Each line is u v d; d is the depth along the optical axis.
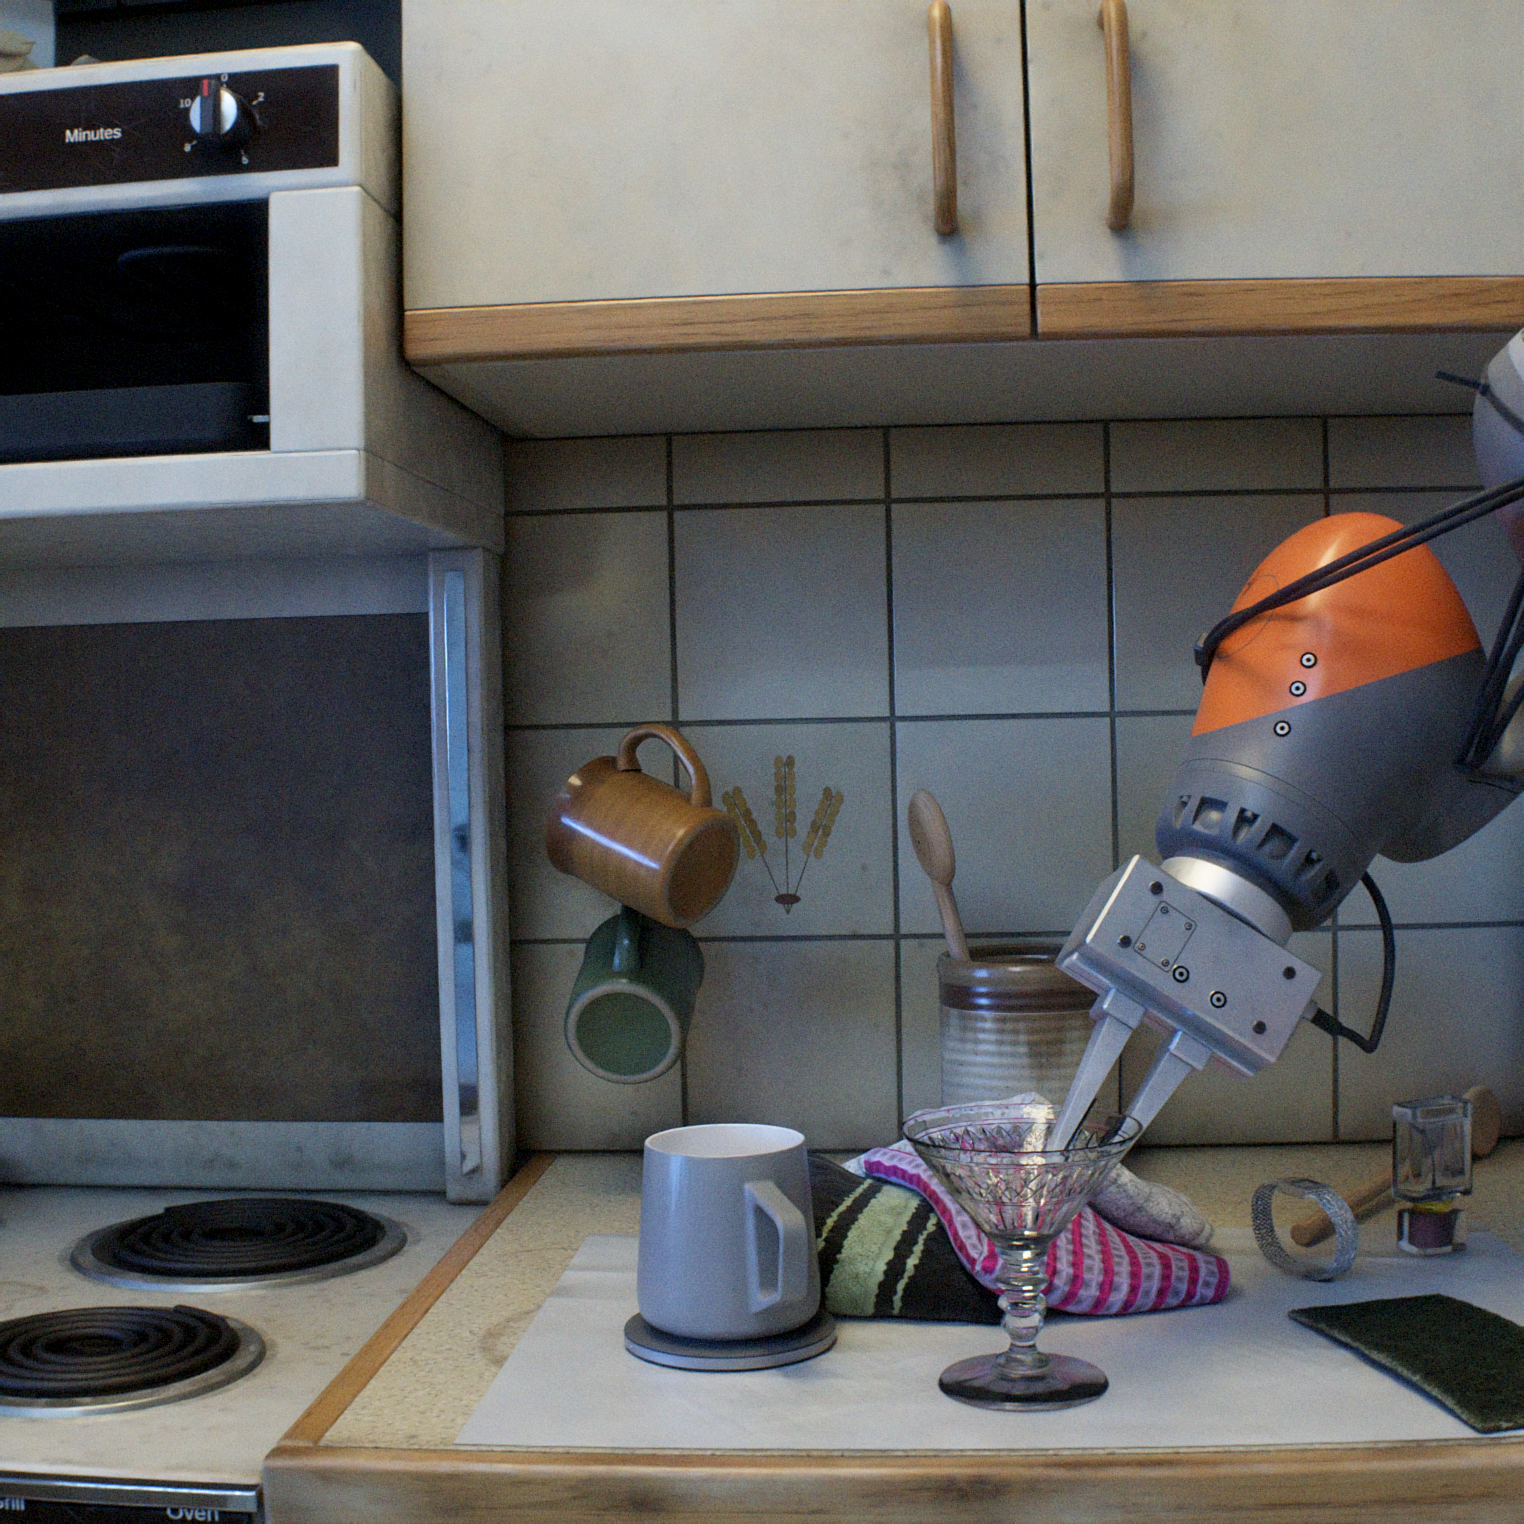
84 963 1.394
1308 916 0.950
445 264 1.108
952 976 1.278
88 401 1.088
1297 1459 0.795
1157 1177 1.313
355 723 1.374
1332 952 1.387
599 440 1.418
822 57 1.089
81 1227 1.282
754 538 1.411
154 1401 0.932
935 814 1.266
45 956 1.396
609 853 1.198
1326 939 1.387
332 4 1.434
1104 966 0.935
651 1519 0.811
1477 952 1.378
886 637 1.406
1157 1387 0.892
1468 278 1.063
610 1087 1.429
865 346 1.111
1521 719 0.966
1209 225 1.074
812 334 1.091
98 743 1.389
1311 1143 1.399
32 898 1.395
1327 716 0.937
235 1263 1.157
